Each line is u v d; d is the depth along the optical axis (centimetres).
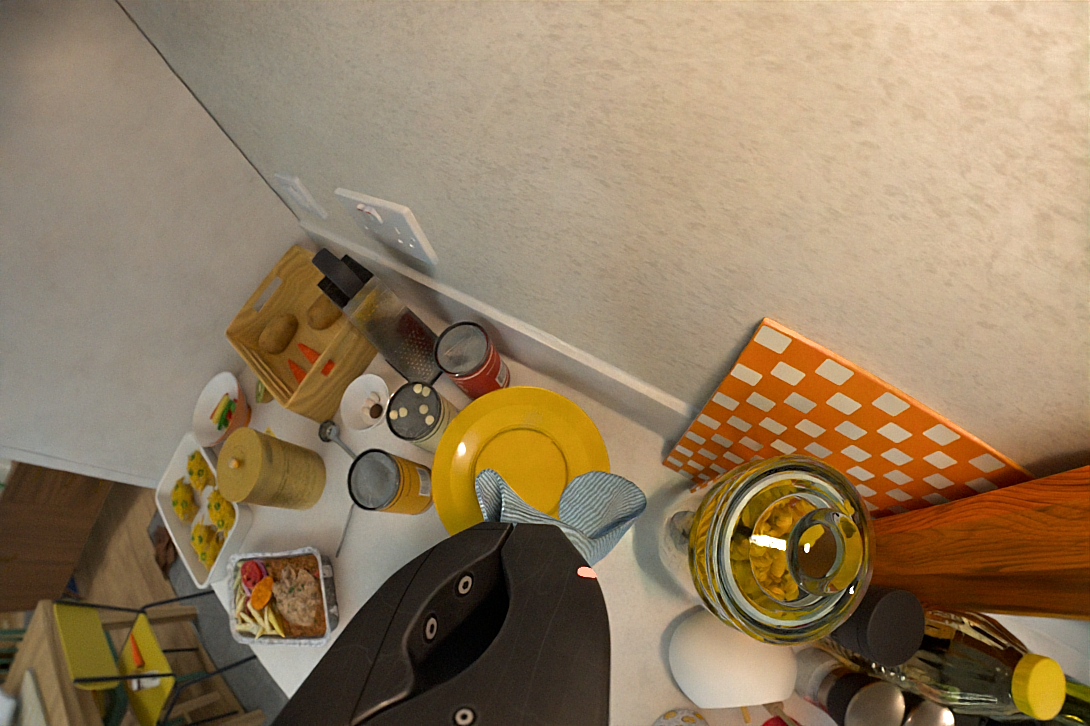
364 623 6.8
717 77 9.9
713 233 16.5
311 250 65.8
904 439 17.6
